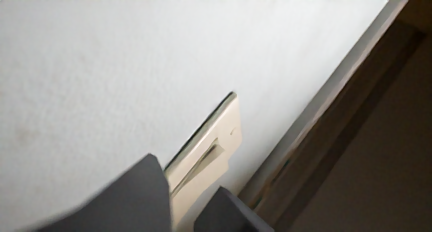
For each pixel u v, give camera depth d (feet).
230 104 0.759
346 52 1.505
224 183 1.114
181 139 0.705
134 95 0.508
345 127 5.028
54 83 0.387
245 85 0.818
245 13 0.637
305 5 0.846
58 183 0.481
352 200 4.521
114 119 0.502
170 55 0.525
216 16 0.567
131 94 0.502
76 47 0.384
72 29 0.368
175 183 0.745
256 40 0.734
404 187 4.524
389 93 5.028
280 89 1.050
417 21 5.457
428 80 5.049
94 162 0.520
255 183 1.357
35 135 0.405
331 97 1.491
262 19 0.704
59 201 0.504
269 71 0.894
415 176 4.563
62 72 0.387
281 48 0.874
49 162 0.446
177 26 0.502
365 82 5.282
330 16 1.051
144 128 0.576
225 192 0.255
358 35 1.511
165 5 0.459
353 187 4.581
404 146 4.723
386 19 1.583
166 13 0.469
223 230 0.235
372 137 4.809
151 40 0.474
